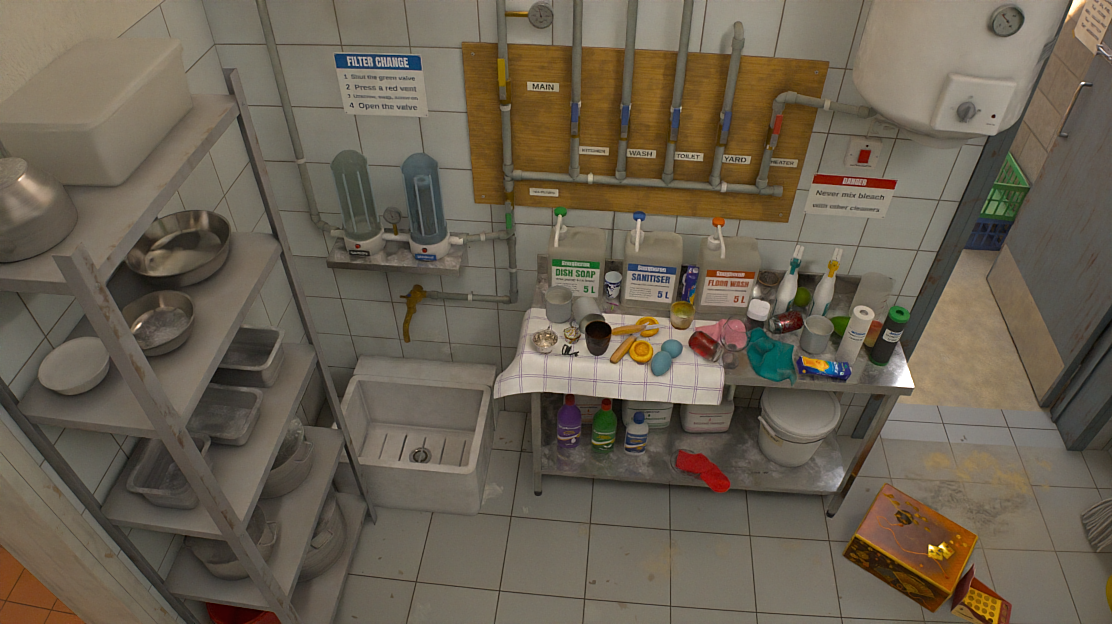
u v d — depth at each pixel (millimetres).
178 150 1358
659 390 2183
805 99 1908
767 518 2715
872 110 1853
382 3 1921
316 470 2225
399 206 2397
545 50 1958
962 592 2386
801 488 2602
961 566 2383
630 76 1940
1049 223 3112
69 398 1402
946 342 3368
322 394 3109
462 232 2446
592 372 2209
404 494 2668
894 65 1542
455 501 2664
